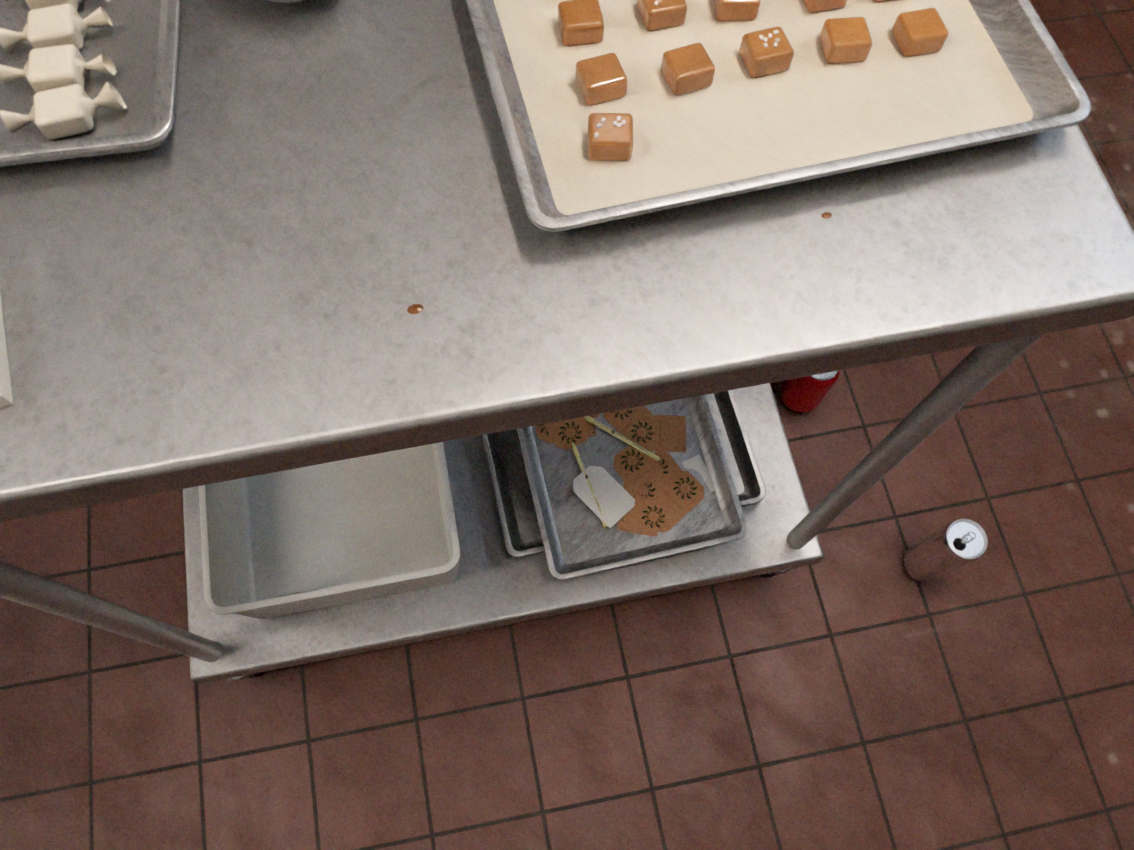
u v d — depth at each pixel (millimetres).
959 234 490
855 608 1267
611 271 481
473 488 1125
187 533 1102
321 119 520
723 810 1167
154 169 507
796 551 1094
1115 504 1325
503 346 464
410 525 1102
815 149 507
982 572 1286
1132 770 1183
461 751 1194
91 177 505
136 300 474
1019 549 1299
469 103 525
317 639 1054
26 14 548
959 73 529
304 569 1082
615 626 1257
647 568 1086
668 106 518
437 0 556
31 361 461
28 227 492
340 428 447
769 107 518
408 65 536
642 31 540
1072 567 1289
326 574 1079
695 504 1085
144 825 1158
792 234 490
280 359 461
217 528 1011
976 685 1226
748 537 1101
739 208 497
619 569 1086
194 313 471
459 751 1194
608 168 501
